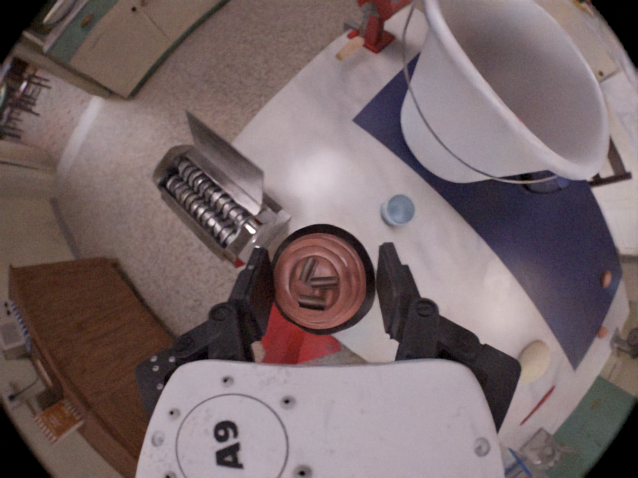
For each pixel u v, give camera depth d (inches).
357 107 16.48
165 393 2.03
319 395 2.07
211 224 12.24
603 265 14.80
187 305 50.38
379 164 16.51
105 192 51.54
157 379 2.67
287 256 4.94
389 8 10.74
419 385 2.05
